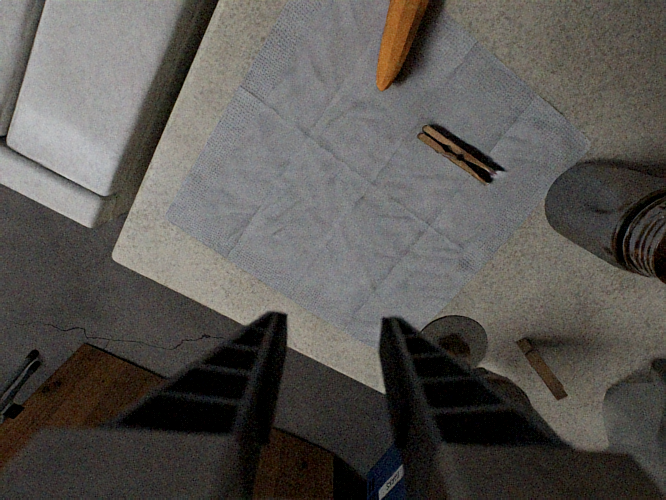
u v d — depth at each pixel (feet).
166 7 0.951
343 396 5.147
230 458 0.166
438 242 1.161
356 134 1.051
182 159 1.083
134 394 4.592
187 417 0.220
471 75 0.998
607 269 1.195
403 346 0.286
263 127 1.046
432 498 0.178
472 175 1.052
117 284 4.573
